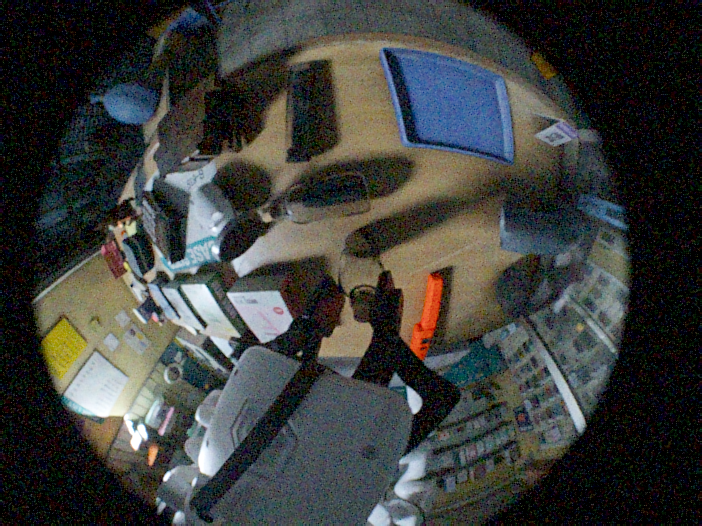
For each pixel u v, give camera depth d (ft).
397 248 0.570
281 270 0.684
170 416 1.213
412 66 0.172
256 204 0.532
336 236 0.575
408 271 0.617
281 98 0.303
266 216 0.466
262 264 0.678
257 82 0.252
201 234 0.623
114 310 1.066
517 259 0.474
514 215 0.279
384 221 0.522
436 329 0.810
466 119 0.239
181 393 2.103
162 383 1.694
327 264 0.642
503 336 3.743
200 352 2.478
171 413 1.282
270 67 0.216
